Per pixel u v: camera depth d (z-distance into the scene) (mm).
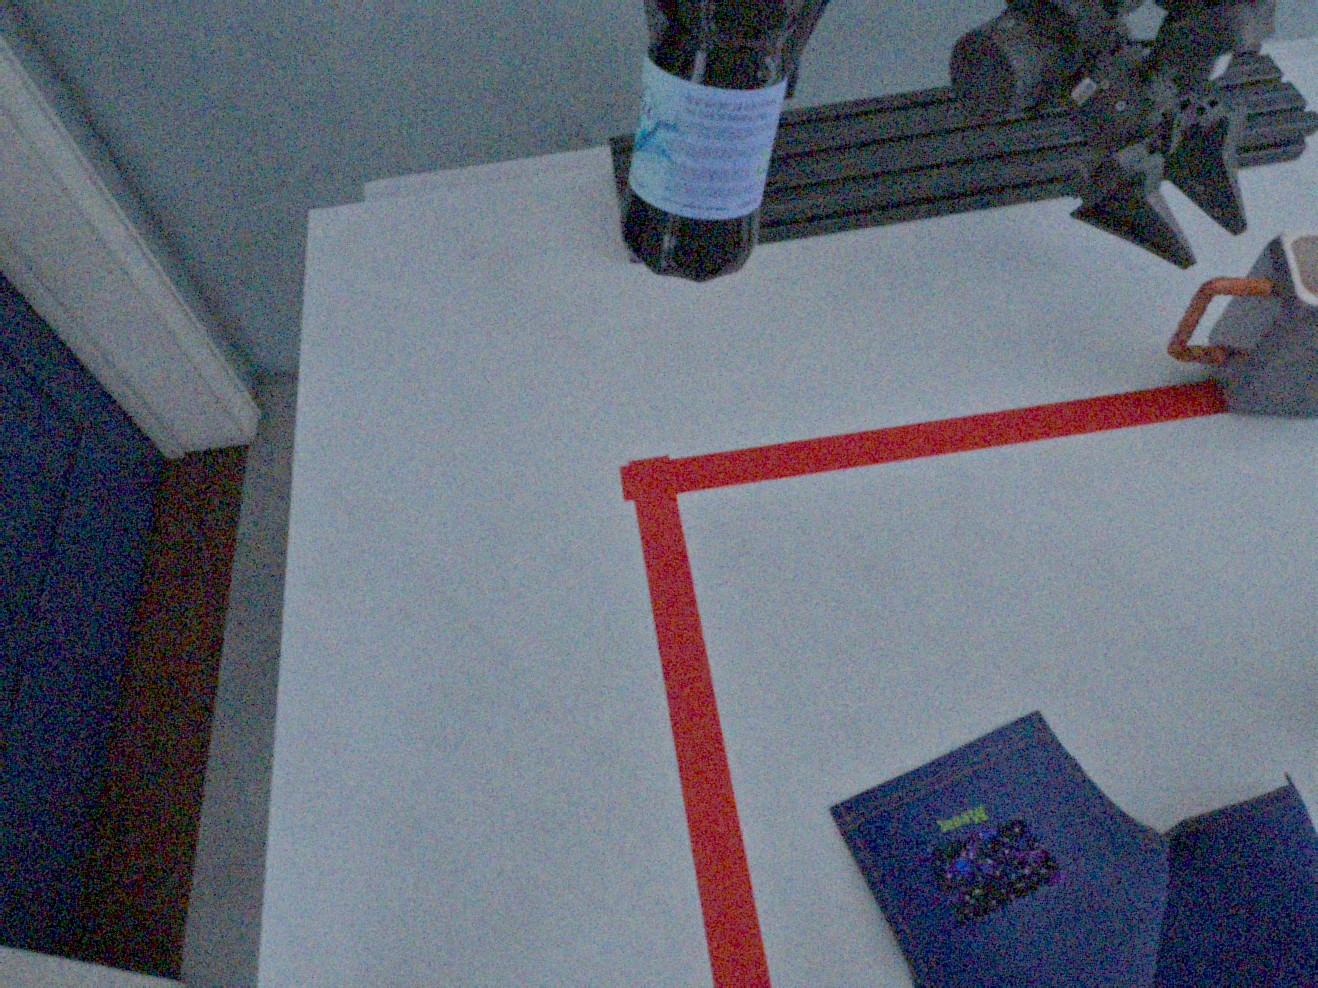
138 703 1576
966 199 812
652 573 658
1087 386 720
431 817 579
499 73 1443
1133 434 695
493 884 557
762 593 645
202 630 1639
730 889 547
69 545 1496
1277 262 630
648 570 659
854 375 739
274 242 1656
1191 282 768
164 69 1375
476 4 1351
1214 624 615
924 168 807
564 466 710
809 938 532
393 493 706
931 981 510
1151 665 603
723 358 756
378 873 564
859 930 533
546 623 643
